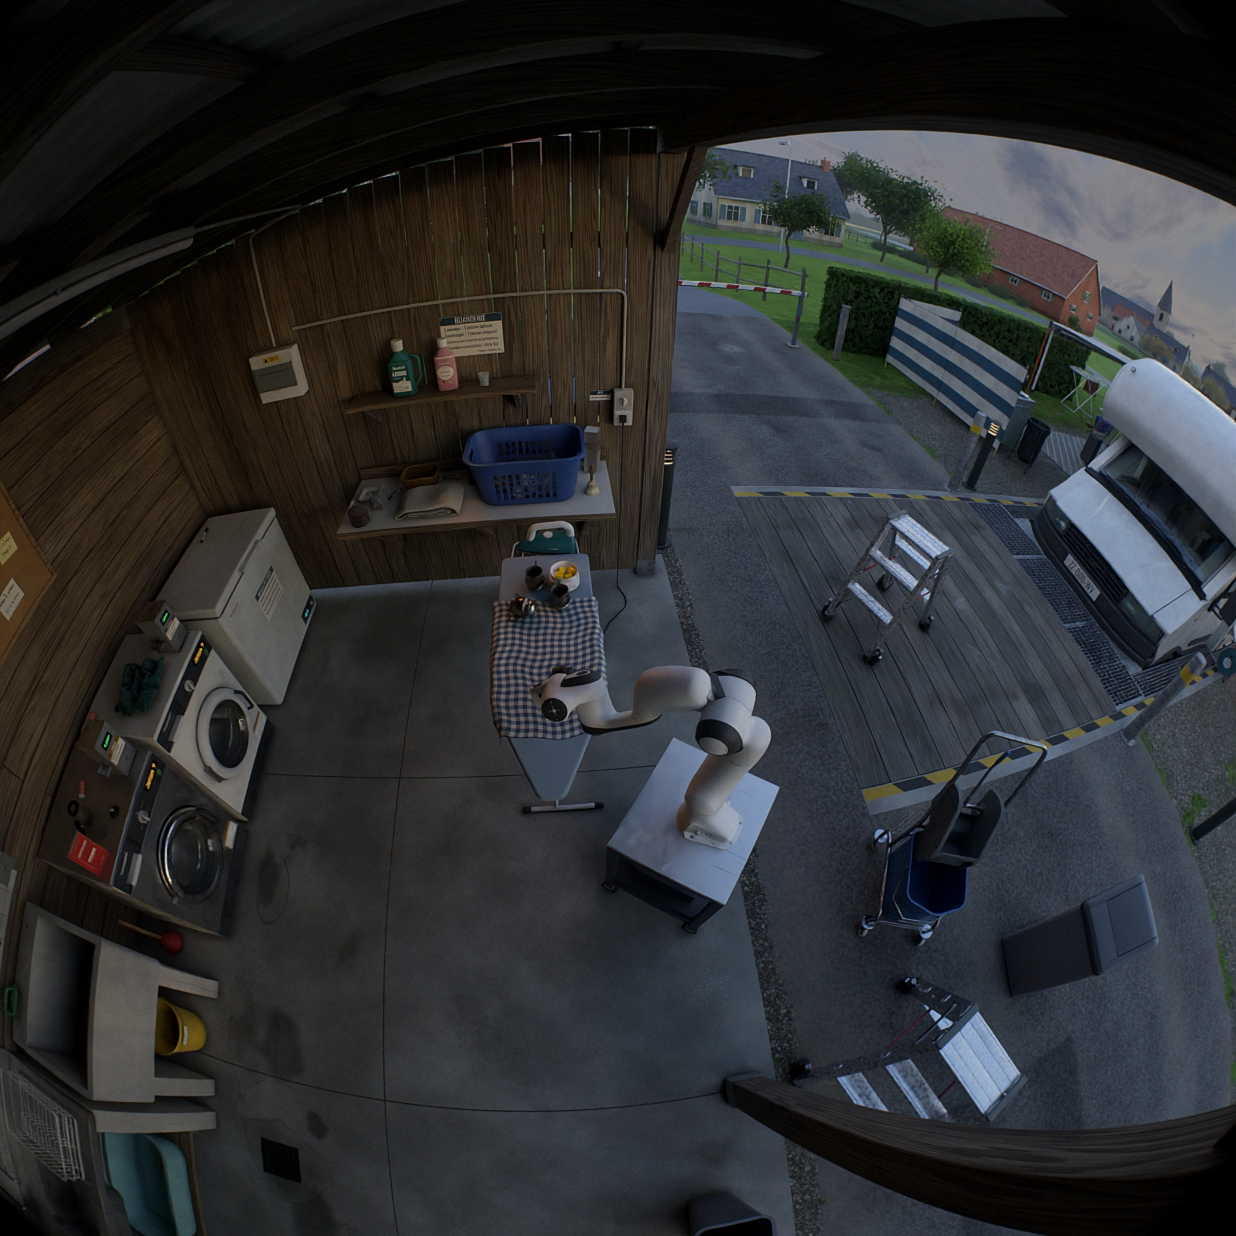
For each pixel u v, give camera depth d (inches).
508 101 33.95
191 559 91.13
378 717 104.37
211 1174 29.93
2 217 9.46
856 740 100.72
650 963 71.47
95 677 65.88
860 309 273.33
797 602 129.65
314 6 11.27
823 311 285.43
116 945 39.28
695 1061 59.07
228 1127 39.45
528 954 72.37
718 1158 46.08
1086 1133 6.46
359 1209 34.40
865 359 287.76
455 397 88.34
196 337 74.67
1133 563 111.22
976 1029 36.92
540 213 71.40
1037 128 9.03
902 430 210.60
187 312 70.21
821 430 202.47
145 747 61.96
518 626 76.92
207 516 106.49
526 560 87.41
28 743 46.20
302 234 66.51
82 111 7.37
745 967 70.11
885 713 105.17
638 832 62.24
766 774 96.22
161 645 69.31
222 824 74.33
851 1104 29.23
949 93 12.00
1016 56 6.94
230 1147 36.34
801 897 78.34
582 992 67.98
